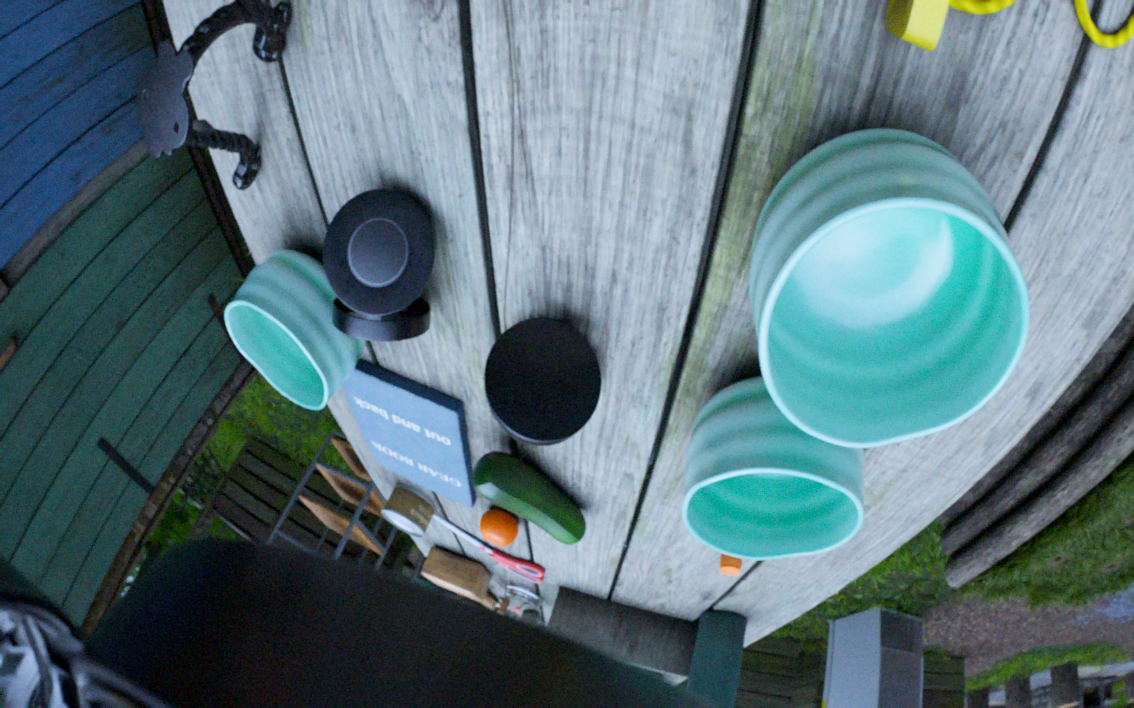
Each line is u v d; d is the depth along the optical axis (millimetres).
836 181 133
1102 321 149
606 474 422
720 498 309
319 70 221
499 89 206
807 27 143
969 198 108
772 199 171
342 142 255
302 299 295
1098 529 645
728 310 254
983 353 143
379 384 420
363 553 3172
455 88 212
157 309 1222
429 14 186
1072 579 868
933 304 181
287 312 285
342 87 226
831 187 132
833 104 160
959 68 124
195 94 254
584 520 471
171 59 139
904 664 1911
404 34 196
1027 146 127
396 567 3373
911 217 168
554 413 266
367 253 258
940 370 169
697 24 159
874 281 197
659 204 224
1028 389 202
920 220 166
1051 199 133
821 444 213
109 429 1064
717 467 233
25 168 605
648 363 305
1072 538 735
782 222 152
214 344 1529
